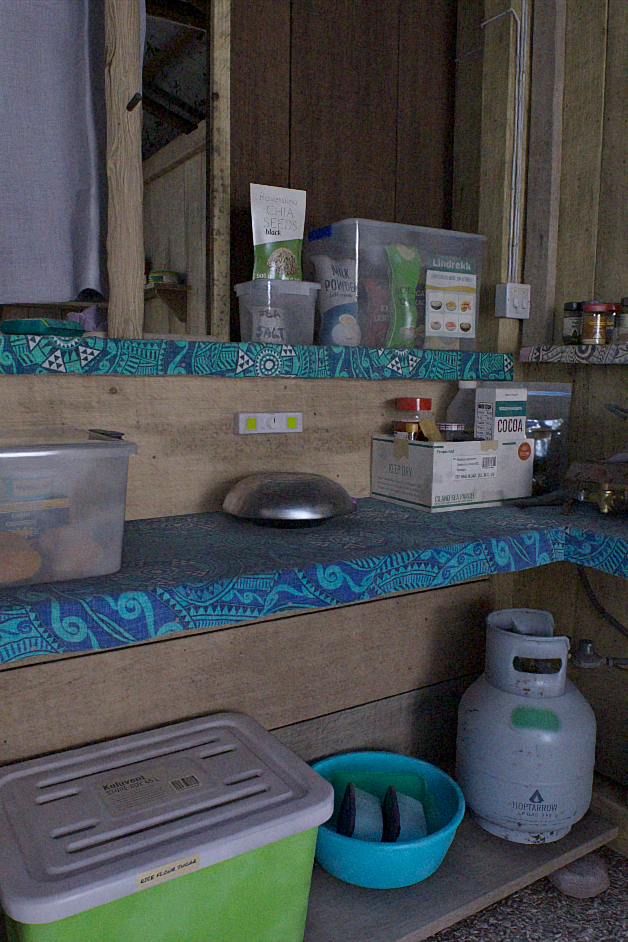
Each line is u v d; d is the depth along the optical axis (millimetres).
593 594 1871
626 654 1822
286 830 1225
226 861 1193
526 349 1887
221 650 1627
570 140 1871
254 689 1685
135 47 1492
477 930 1506
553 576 2003
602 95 1783
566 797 1619
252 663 1674
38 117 1637
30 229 1640
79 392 1396
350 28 1978
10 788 1308
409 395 1830
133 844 1149
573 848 1652
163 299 3916
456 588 1996
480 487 1661
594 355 1715
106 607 972
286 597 1123
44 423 1368
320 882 1534
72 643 952
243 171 1861
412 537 1351
